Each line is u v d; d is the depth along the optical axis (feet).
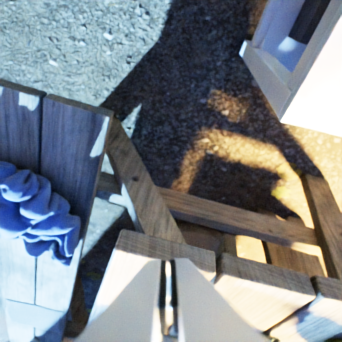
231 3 2.460
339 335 1.235
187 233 4.274
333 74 0.973
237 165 3.588
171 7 2.531
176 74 2.920
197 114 3.188
